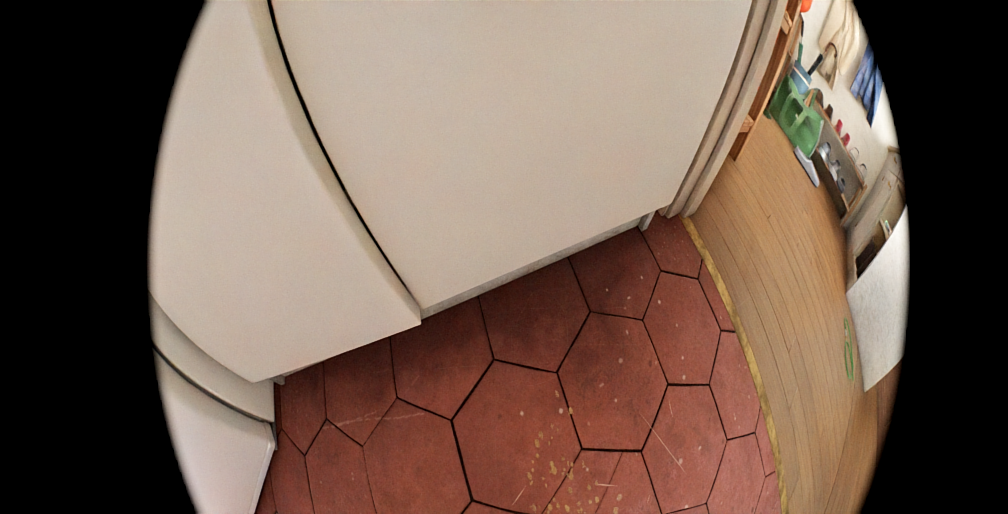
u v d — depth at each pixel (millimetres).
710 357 311
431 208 168
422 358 313
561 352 322
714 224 428
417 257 197
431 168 146
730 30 126
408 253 189
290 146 73
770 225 446
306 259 122
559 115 157
